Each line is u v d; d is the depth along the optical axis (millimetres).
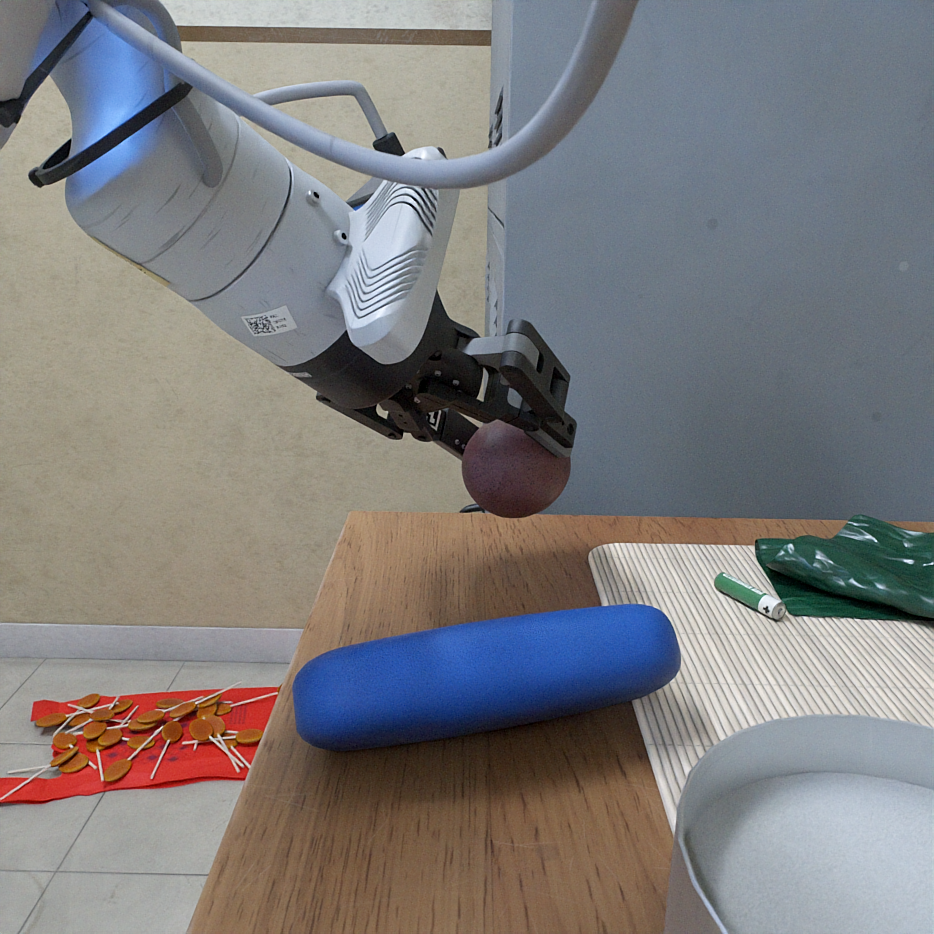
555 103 145
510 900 275
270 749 347
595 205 673
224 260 319
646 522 592
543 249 683
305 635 435
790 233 677
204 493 1729
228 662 1836
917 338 700
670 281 689
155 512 1743
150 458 1708
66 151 331
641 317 698
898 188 666
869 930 212
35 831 1349
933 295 690
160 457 1707
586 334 703
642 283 690
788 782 264
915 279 686
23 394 1673
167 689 1734
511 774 334
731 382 713
